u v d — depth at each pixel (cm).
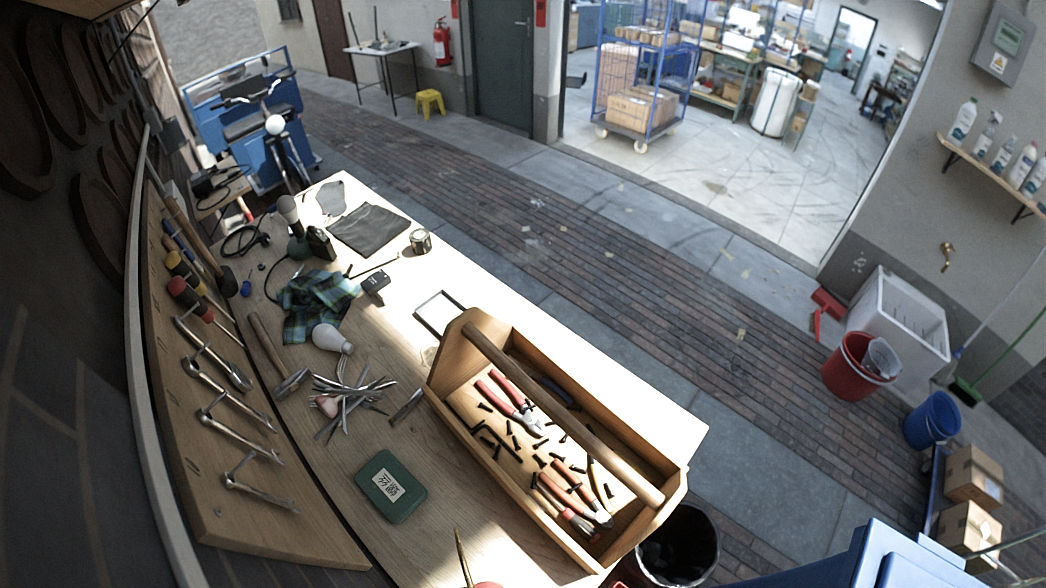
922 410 120.8
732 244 227.5
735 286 201.7
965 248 119.6
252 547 22.1
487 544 53.0
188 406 28.0
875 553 38.1
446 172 282.7
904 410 139.4
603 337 178.3
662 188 270.4
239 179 123.9
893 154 132.8
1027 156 67.7
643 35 244.2
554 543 53.2
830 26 594.3
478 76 330.7
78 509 8.7
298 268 96.2
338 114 391.6
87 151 31.7
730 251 222.7
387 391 72.0
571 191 263.6
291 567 26.9
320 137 346.7
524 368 73.6
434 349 79.1
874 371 131.5
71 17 27.2
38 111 16.4
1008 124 75.2
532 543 53.3
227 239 105.9
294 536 30.4
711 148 326.5
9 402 7.1
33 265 14.2
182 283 41.3
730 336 177.8
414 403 69.9
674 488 44.0
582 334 179.6
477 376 73.6
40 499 6.5
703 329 181.1
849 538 103.4
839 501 115.3
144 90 102.2
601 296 196.2
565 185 269.1
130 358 22.4
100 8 34.2
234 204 267.0
